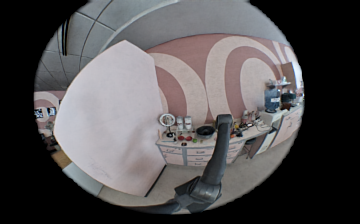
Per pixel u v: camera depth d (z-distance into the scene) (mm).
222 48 637
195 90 908
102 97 313
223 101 769
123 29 411
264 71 338
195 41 780
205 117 884
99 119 261
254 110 525
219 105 797
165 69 1031
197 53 816
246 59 490
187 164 610
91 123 202
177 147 600
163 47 996
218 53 689
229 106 735
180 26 551
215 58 729
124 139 378
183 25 525
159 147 722
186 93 957
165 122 874
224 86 745
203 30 586
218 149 170
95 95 265
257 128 297
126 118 470
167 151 688
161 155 726
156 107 943
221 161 112
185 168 593
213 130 680
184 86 957
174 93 1020
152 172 403
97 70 268
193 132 722
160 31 651
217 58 716
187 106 970
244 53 475
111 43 584
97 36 377
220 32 523
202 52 784
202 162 515
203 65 819
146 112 727
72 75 765
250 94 560
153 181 299
